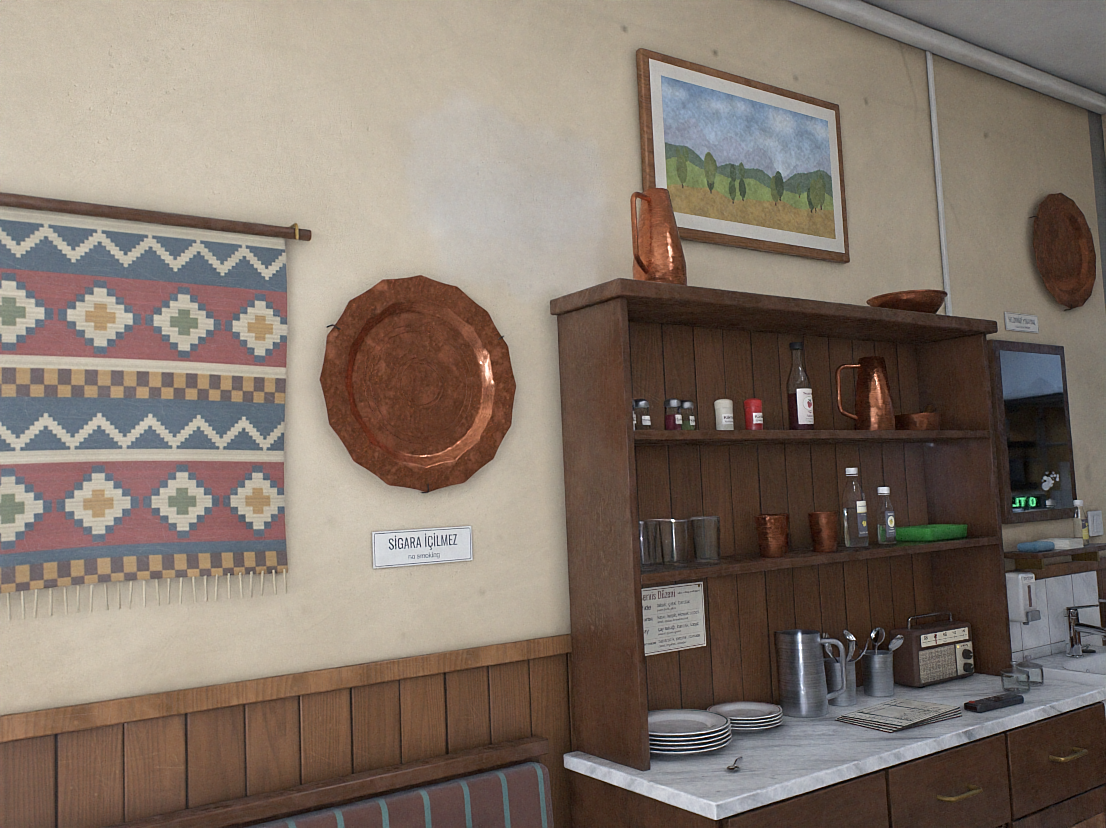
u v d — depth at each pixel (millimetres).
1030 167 3446
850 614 2651
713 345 2452
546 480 2158
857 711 2293
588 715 2081
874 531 2740
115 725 1624
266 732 1762
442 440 2008
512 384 2097
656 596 2269
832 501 2652
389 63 2031
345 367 1886
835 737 2131
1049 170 3518
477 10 2169
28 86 1638
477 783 1913
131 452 1661
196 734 1694
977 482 2758
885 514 2547
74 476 1611
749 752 2041
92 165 1684
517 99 2209
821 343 2686
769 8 2730
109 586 1638
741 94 2594
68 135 1667
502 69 2193
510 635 2069
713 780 1858
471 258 2101
